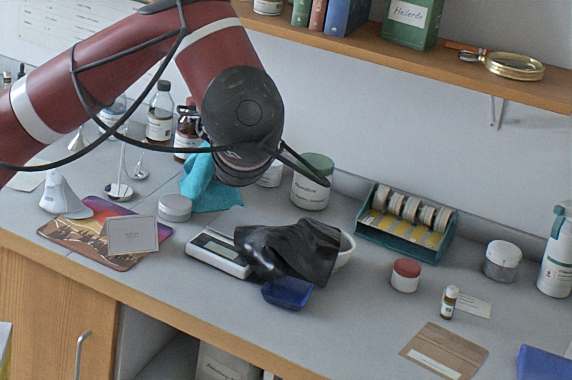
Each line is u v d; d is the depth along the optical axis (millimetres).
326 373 1410
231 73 1125
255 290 1604
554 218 1756
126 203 1854
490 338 1533
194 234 1764
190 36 1153
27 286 1758
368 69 1892
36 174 1935
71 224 1752
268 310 1552
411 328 1540
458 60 1664
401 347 1488
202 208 1857
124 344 1691
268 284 1604
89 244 1691
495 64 1608
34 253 1691
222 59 1135
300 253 1618
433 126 1844
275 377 1519
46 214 1785
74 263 1640
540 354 1453
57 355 1758
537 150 1742
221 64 1134
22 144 1285
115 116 2100
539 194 1760
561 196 1738
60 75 1243
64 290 1704
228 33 1149
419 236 1762
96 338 1688
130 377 1756
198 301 1558
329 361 1438
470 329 1552
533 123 1734
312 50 1951
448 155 1842
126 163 2022
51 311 1737
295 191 1900
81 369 1730
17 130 1275
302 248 1623
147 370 1796
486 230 1817
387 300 1611
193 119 1792
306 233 1647
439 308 1602
